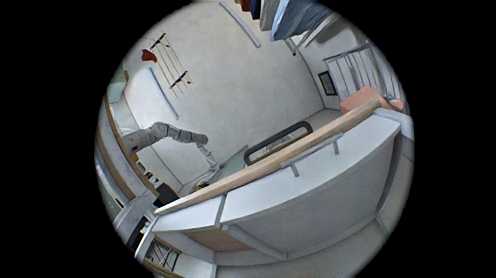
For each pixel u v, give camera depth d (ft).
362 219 0.950
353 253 0.806
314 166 0.677
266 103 6.010
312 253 1.221
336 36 1.974
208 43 4.399
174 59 4.603
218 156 7.435
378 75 1.549
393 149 0.537
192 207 1.086
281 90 5.680
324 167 0.617
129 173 0.601
